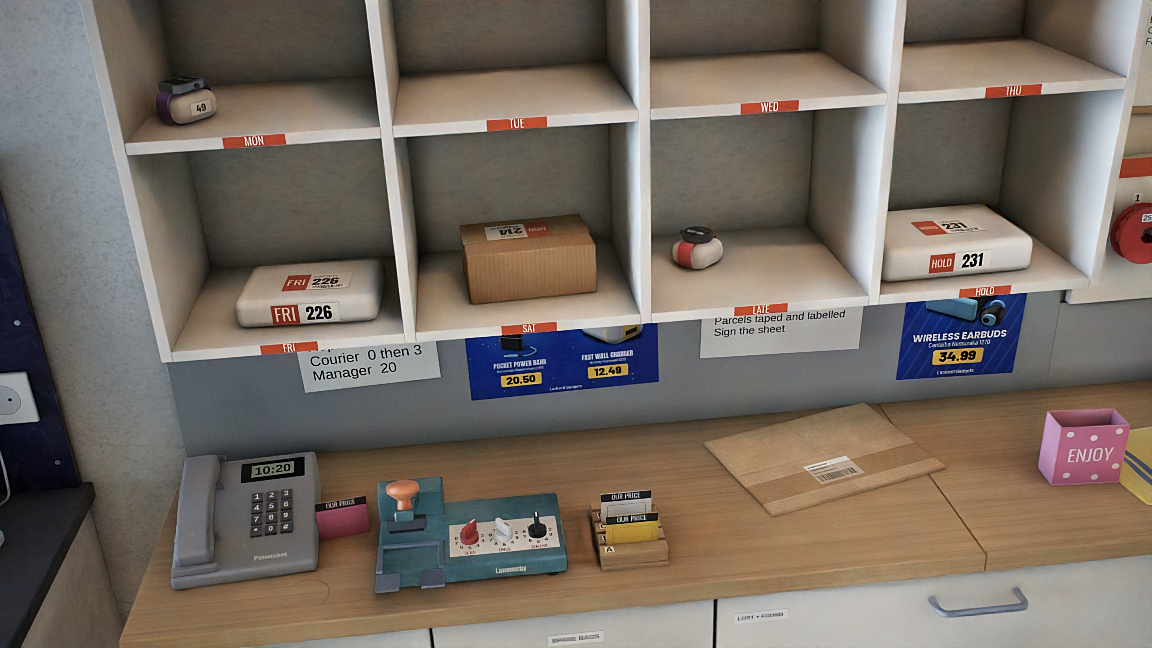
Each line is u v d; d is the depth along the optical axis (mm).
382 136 1254
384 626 1390
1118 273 1736
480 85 1410
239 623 1379
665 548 1445
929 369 1788
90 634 1703
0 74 1446
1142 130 1656
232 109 1346
